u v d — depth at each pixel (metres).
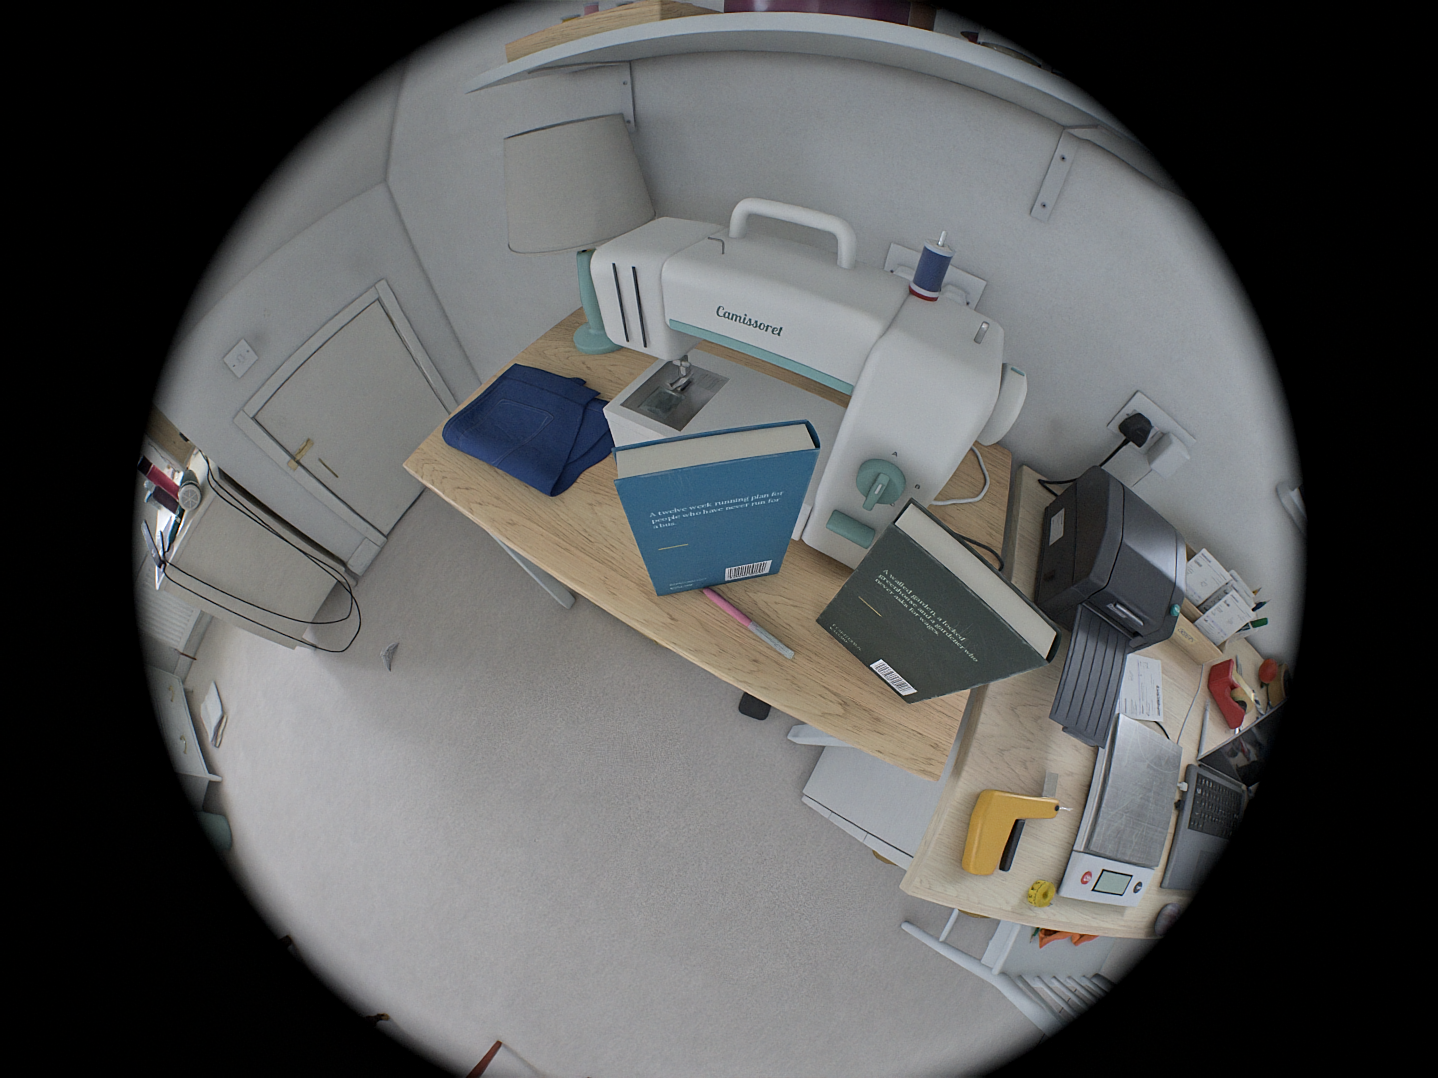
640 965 0.729
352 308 0.780
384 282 0.830
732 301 0.276
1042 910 0.266
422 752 0.977
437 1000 0.559
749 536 0.363
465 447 0.523
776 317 0.268
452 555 1.297
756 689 0.404
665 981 0.706
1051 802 0.313
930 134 0.272
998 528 0.497
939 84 0.209
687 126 0.385
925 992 0.641
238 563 0.694
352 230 0.631
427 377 1.197
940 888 0.302
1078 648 0.362
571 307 0.847
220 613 0.647
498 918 0.760
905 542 0.241
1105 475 0.368
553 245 0.416
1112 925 0.224
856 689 0.402
